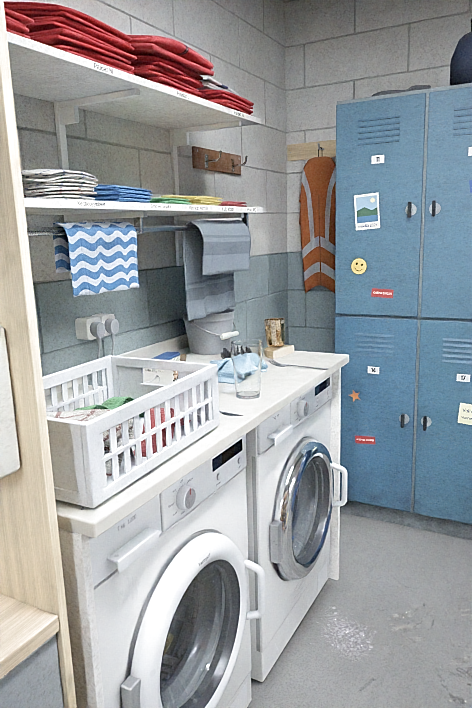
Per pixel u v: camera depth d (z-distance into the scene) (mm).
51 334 1645
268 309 2918
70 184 1308
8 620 897
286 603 1827
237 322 2634
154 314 2071
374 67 2688
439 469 2425
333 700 1657
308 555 1886
